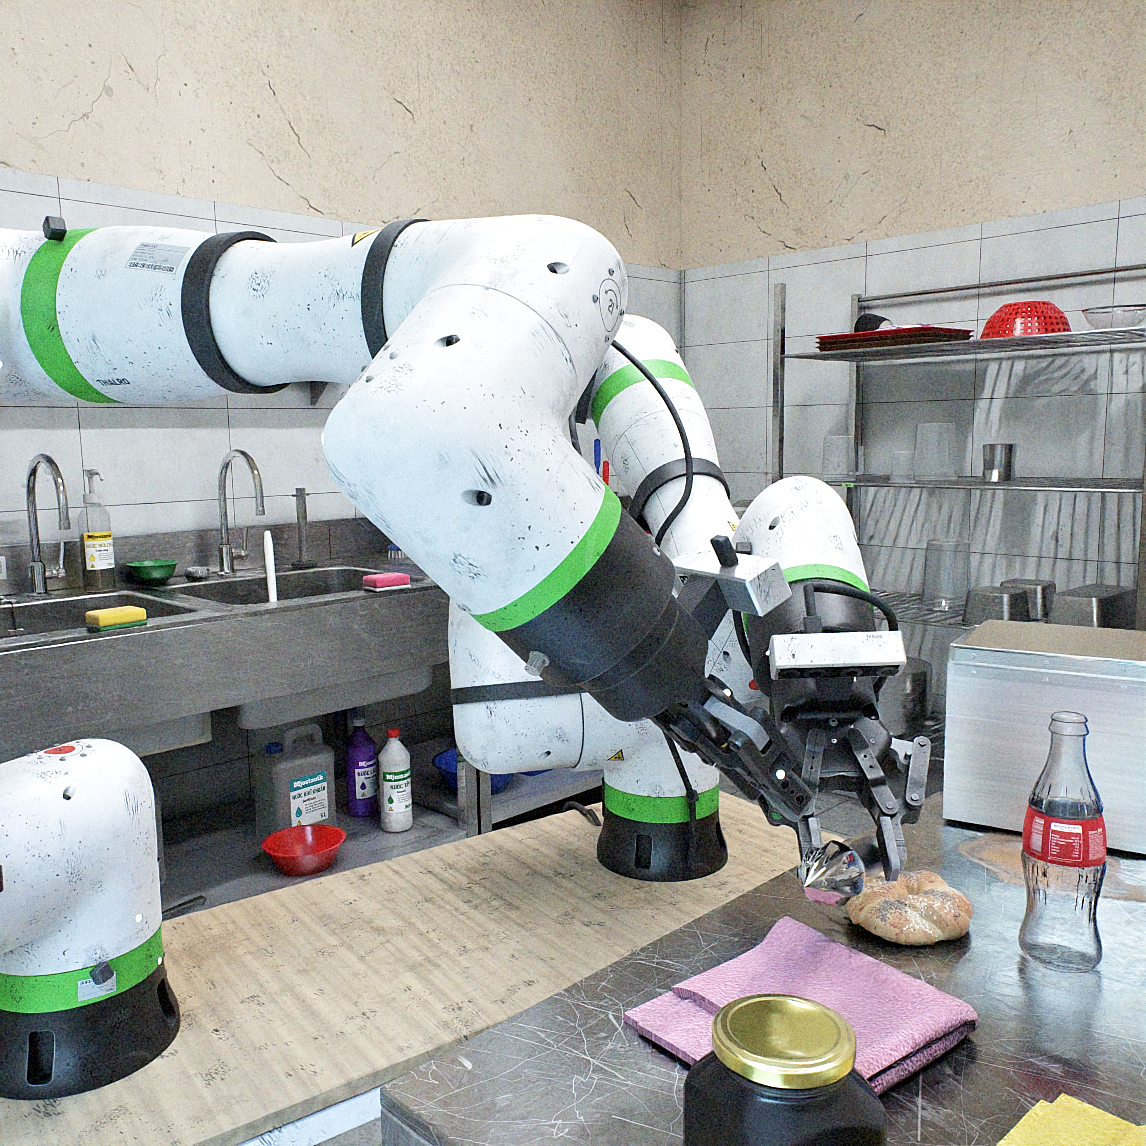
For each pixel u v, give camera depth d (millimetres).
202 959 1039
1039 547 3362
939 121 3450
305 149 3057
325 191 3112
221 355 691
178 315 687
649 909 1126
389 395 502
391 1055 873
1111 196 3118
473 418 507
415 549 538
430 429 499
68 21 2594
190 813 2979
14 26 2514
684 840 1199
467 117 3449
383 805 2798
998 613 2992
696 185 4153
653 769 1187
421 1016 929
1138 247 3078
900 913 772
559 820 1386
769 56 3866
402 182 3296
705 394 4224
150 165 2755
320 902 1158
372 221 3232
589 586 544
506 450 515
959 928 768
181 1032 914
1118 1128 565
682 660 588
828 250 3773
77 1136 784
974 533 3506
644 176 4059
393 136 3259
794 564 843
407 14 3259
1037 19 3213
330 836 2662
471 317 539
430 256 605
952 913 769
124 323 700
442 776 2991
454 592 555
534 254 578
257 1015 937
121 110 2695
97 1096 830
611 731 1159
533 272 569
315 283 643
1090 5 3109
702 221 4151
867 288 3683
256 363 691
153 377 722
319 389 3089
